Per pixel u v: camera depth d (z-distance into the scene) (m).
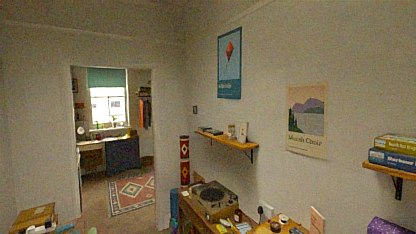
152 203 3.548
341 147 1.131
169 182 2.896
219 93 2.189
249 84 1.767
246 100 1.813
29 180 2.027
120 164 4.949
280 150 1.508
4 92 1.873
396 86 0.913
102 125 5.079
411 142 0.770
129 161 5.064
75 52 2.170
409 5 0.862
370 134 1.009
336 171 1.162
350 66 1.071
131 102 5.431
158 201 2.810
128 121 5.505
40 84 2.026
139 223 3.017
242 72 1.840
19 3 1.901
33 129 2.019
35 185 2.056
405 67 0.883
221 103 2.170
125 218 3.146
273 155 1.570
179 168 2.972
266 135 1.623
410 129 0.880
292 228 1.297
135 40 2.498
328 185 1.207
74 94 4.704
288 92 1.416
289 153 1.439
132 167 5.104
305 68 1.296
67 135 2.180
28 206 2.037
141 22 2.532
